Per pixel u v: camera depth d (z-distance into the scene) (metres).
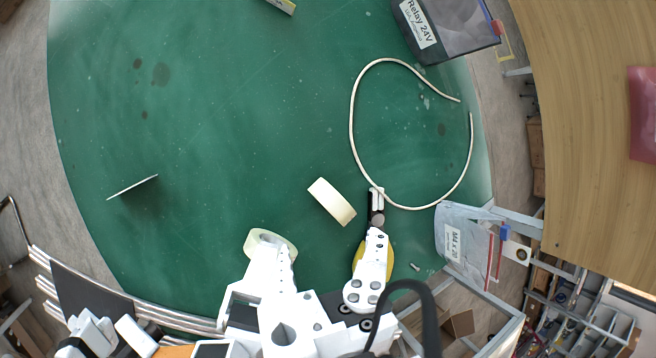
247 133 0.238
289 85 0.245
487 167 0.356
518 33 1.470
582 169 0.163
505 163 1.494
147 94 0.199
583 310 1.295
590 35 0.097
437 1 0.201
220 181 0.235
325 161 0.267
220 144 0.231
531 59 0.186
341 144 0.270
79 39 0.150
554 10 0.124
